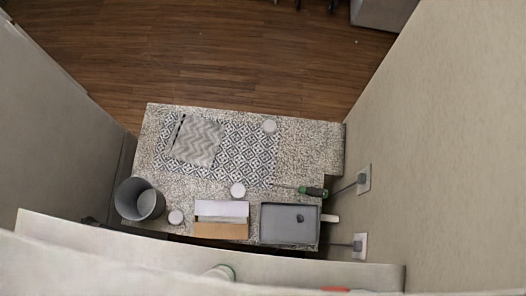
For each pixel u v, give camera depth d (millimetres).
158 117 1147
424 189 490
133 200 1025
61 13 2428
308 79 2223
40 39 2348
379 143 753
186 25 2358
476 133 358
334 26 2365
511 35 289
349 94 2193
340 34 2344
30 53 607
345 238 956
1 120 546
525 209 252
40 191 703
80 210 905
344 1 2446
